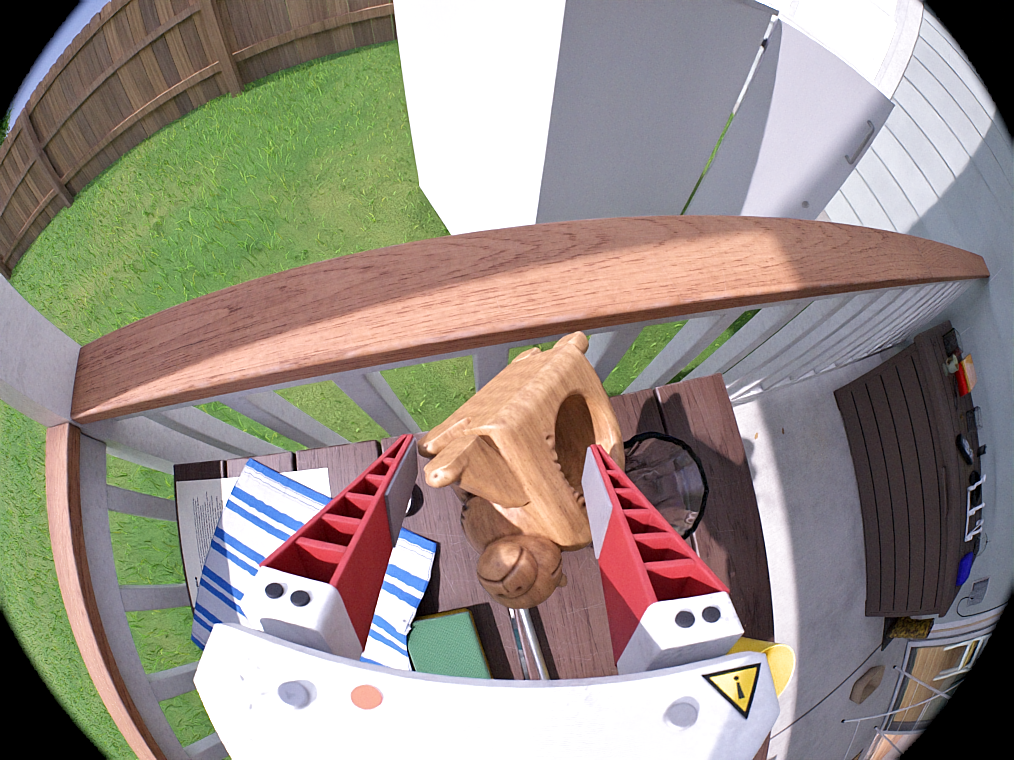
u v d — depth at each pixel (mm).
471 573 361
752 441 1144
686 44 421
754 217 314
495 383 171
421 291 267
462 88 663
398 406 504
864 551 962
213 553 341
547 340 350
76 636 112
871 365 1273
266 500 372
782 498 1069
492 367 392
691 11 354
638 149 638
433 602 347
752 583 351
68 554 157
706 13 360
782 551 999
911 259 334
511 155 647
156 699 172
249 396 352
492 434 125
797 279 289
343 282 269
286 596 63
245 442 521
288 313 259
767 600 340
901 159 821
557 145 545
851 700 631
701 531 377
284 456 395
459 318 260
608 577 100
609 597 96
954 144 412
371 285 269
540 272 276
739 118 652
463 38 542
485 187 832
